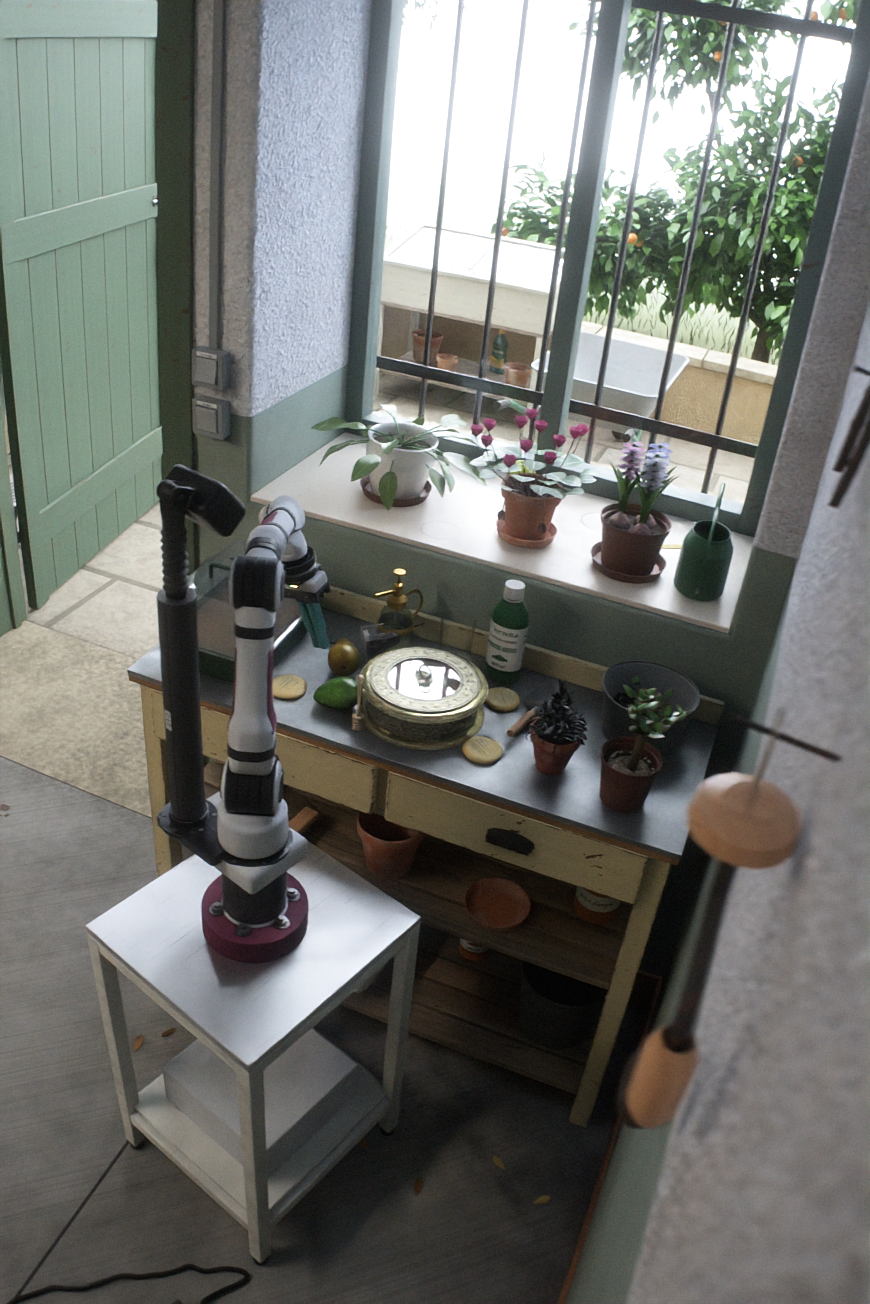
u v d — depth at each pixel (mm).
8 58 2614
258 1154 1519
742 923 770
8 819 2594
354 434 2417
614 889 1683
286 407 2114
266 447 2081
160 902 1614
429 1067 2140
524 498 1955
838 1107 279
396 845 1924
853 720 498
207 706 1814
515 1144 2004
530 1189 1921
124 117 3271
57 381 3280
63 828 2597
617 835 1627
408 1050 2170
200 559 2196
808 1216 268
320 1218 1819
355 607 2073
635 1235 787
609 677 1853
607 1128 2057
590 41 1947
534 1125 2046
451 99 2092
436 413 5551
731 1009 653
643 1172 938
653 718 1594
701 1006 912
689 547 1892
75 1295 1626
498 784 1698
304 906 1590
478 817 1711
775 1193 323
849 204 1442
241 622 1334
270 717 1390
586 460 2383
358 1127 1856
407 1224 1831
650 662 1886
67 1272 1658
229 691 1825
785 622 1510
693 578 1898
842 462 830
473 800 1697
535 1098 2103
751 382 5412
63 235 3082
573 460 1987
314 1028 2188
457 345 5897
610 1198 1378
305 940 1589
